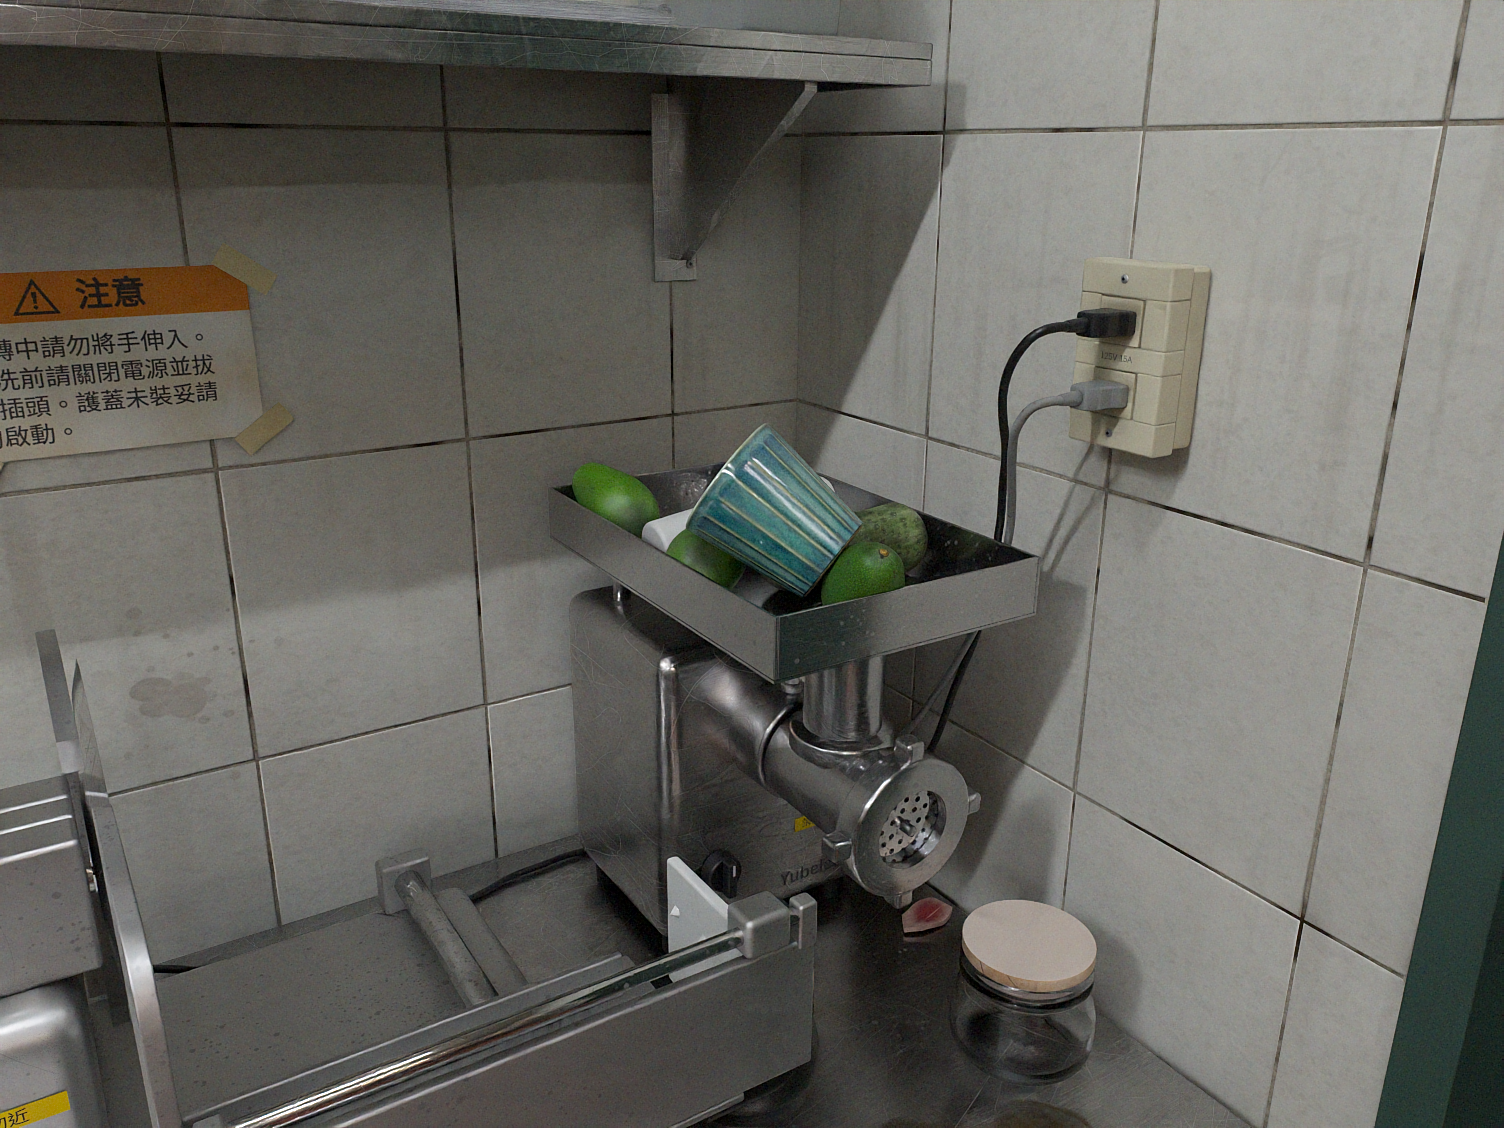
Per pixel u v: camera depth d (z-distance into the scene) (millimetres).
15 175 809
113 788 953
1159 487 846
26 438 852
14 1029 644
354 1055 642
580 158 1018
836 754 869
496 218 994
